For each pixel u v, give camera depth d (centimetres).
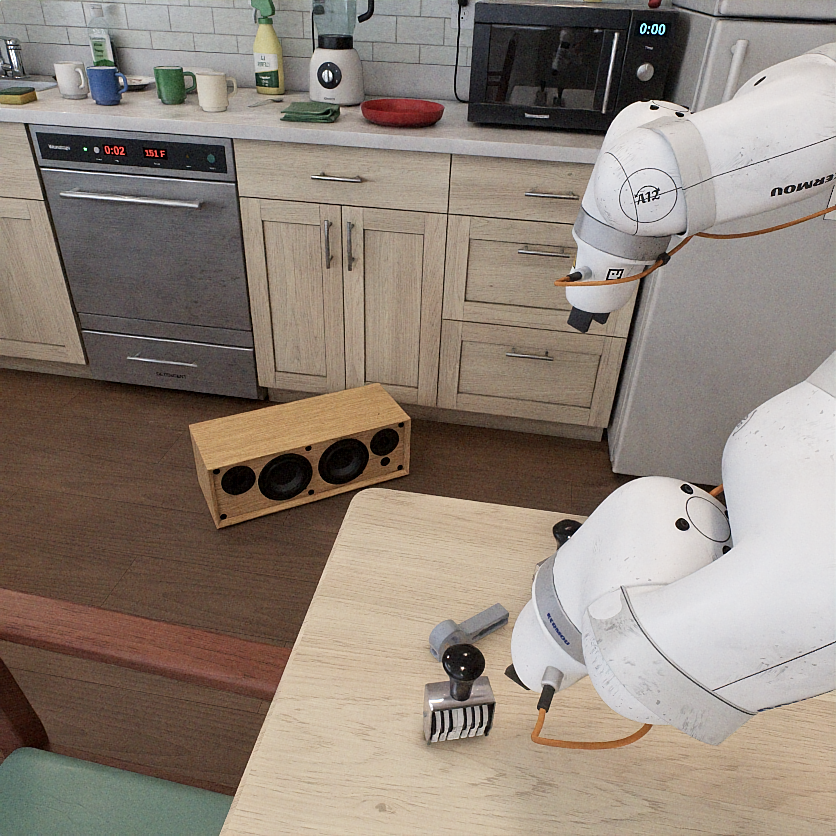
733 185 45.0
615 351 197.2
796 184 44.2
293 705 58.0
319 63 201.2
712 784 53.4
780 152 43.2
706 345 176.0
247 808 50.8
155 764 128.9
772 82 43.9
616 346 196.3
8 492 192.7
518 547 74.7
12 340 234.4
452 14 211.2
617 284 56.4
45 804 77.5
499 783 52.9
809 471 27.4
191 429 185.4
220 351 221.6
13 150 197.0
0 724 84.3
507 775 53.5
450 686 52.2
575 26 169.2
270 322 212.2
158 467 204.3
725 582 27.8
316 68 202.2
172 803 78.0
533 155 170.7
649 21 165.9
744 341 173.7
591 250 55.0
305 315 209.5
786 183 44.2
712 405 184.6
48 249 212.3
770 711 58.9
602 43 170.1
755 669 28.0
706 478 197.0
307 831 49.6
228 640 71.2
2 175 201.8
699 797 52.5
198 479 196.9
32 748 83.6
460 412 226.2
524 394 210.7
